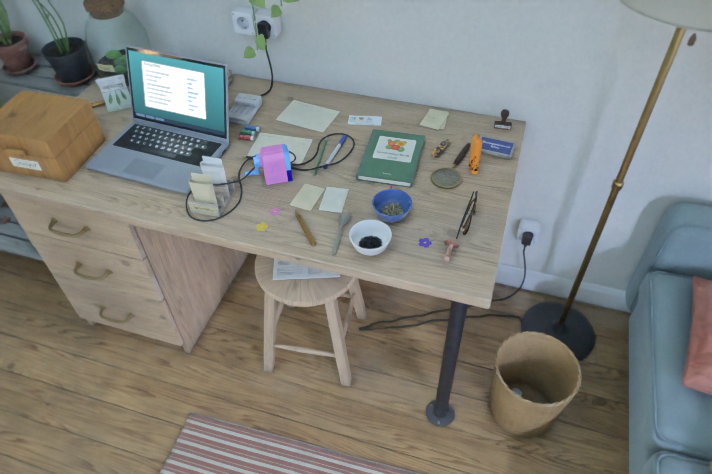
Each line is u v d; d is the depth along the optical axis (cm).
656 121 160.7
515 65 161.8
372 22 165.9
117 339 211.0
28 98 161.3
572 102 164.4
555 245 204.6
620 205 184.1
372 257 136.7
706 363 143.4
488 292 128.9
